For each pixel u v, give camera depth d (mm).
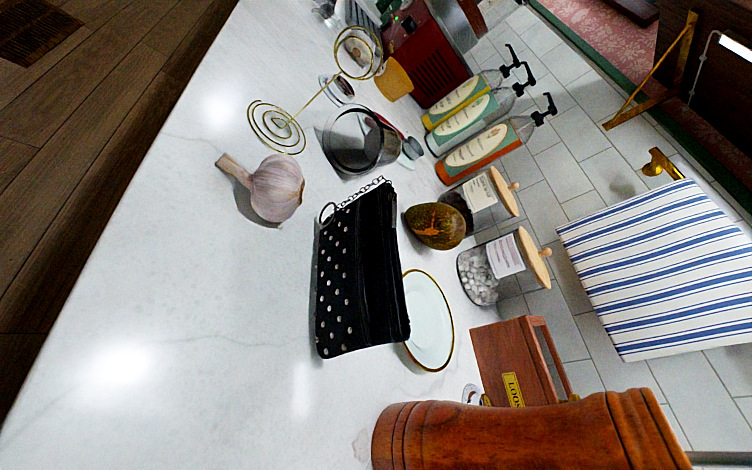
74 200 704
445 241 359
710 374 339
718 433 317
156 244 146
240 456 134
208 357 143
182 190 170
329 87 387
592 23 660
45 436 91
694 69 407
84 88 831
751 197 365
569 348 453
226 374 146
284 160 191
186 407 126
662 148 464
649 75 428
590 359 429
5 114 660
